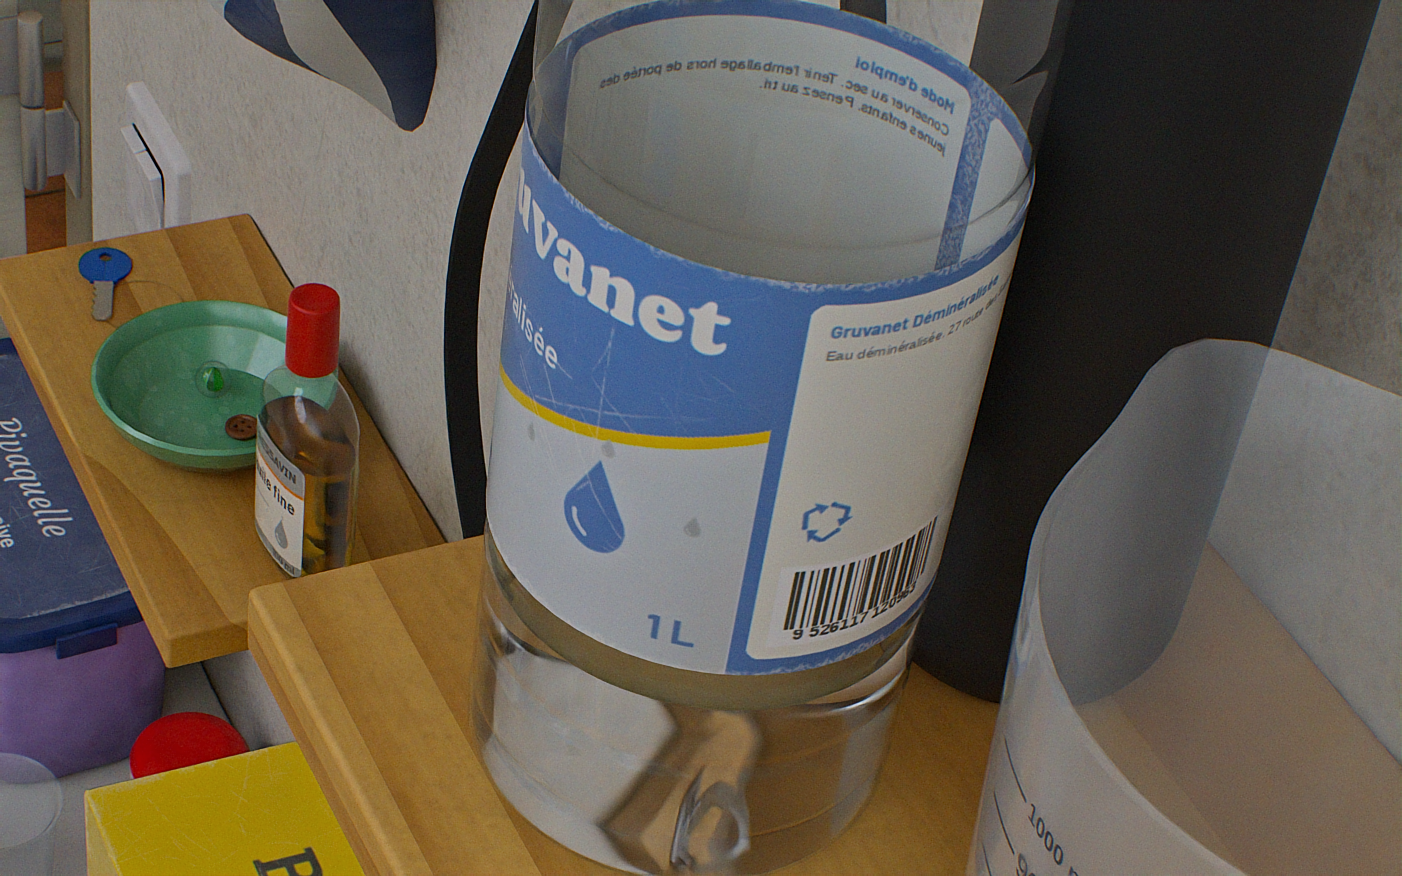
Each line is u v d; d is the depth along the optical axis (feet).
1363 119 1.785
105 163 4.881
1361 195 1.806
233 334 3.827
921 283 1.431
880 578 1.590
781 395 1.462
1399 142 1.757
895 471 1.528
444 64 3.275
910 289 1.430
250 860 3.382
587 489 1.551
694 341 1.447
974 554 1.799
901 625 1.648
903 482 1.540
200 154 4.313
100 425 3.741
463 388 3.285
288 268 4.022
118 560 3.616
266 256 4.052
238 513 3.639
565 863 1.759
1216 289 1.631
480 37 3.153
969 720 1.888
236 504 3.652
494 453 1.649
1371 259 1.812
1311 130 1.573
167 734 4.594
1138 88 1.536
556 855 1.763
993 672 1.853
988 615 1.823
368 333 3.755
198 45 4.192
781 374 1.452
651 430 1.497
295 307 3.278
